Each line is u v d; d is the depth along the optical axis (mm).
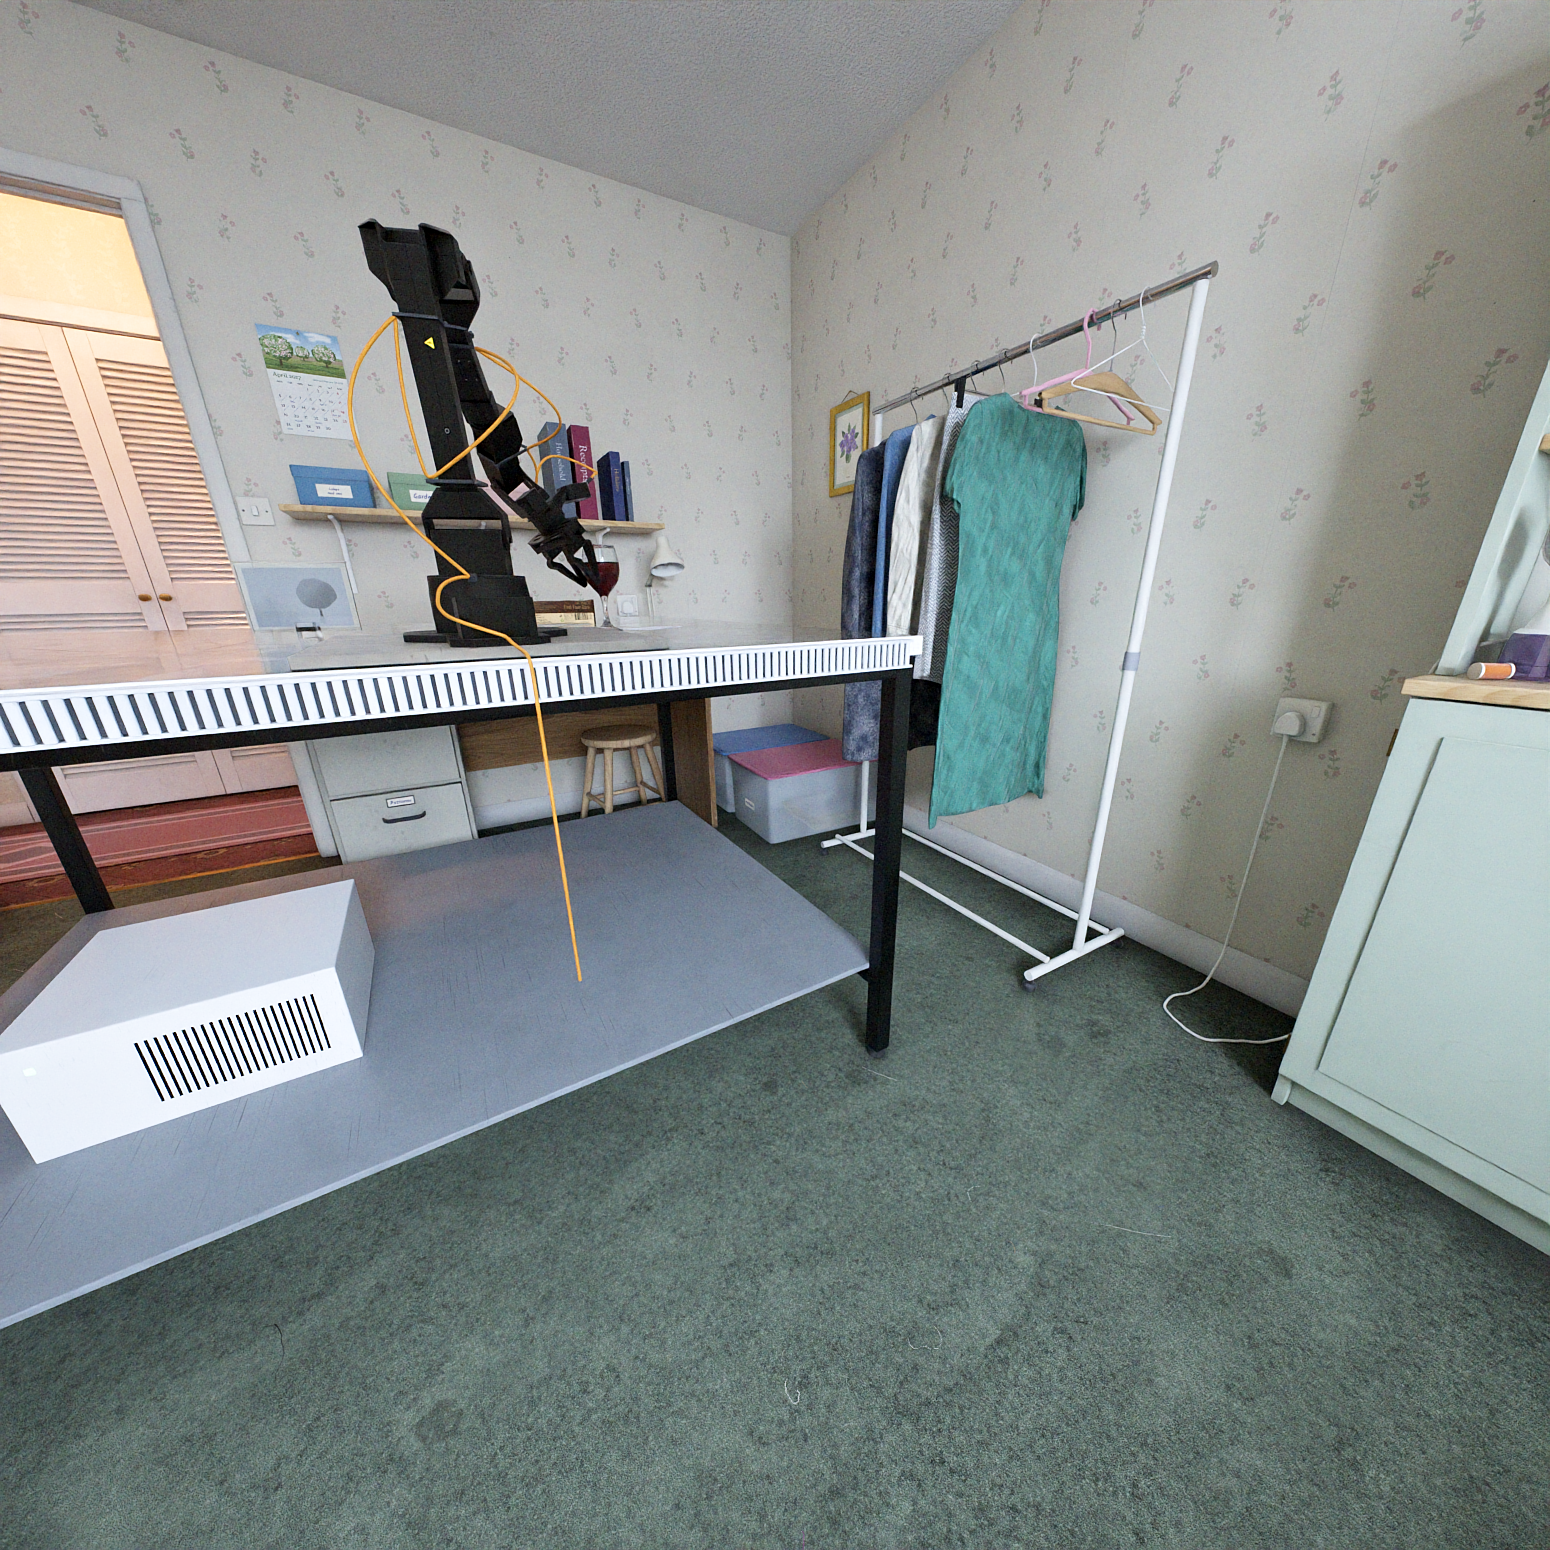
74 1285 660
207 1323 819
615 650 734
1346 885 986
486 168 1974
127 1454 694
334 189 1814
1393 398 1081
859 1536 628
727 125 1909
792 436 2763
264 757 3050
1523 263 934
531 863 1693
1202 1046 1298
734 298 2475
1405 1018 947
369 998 1126
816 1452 690
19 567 2466
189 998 856
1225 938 1496
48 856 2312
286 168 1753
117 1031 807
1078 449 1517
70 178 1561
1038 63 1517
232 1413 728
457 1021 1065
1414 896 912
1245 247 1225
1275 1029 1346
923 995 1472
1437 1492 655
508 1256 898
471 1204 976
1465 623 882
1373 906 960
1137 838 1651
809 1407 728
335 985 933
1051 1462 680
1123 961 1599
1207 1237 915
